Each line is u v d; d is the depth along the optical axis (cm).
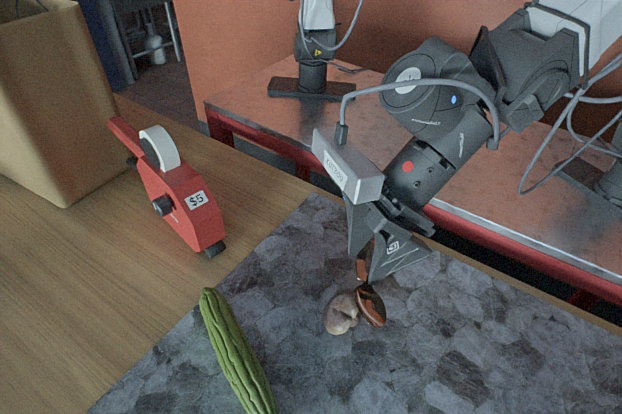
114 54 265.7
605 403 40.3
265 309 46.7
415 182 35.0
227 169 67.0
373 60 145.8
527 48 31.0
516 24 32.9
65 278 49.1
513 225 56.1
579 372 42.6
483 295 49.6
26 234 54.1
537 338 45.5
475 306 48.3
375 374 41.5
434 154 34.4
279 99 80.9
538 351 44.2
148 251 52.9
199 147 71.4
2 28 42.9
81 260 51.3
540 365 43.0
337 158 31.1
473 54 34.6
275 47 168.8
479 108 32.9
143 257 52.1
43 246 52.7
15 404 38.0
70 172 56.5
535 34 34.0
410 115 29.7
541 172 66.0
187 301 47.4
